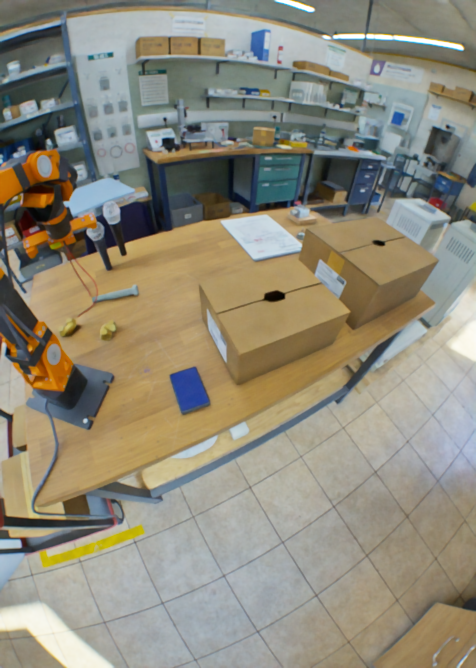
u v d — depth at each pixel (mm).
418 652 413
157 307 621
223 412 460
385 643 565
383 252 573
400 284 548
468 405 1336
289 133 1901
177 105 1584
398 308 670
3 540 595
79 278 689
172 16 1020
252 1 1766
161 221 2227
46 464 364
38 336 320
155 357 528
